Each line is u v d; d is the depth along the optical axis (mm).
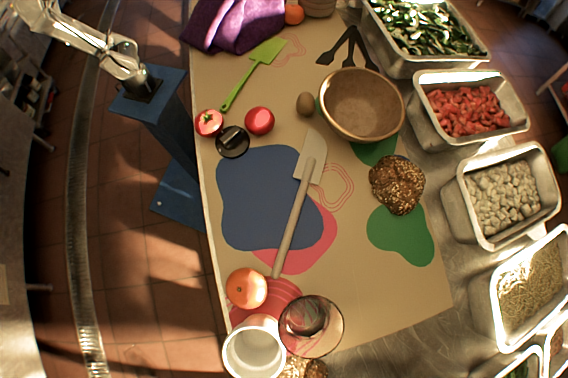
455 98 516
